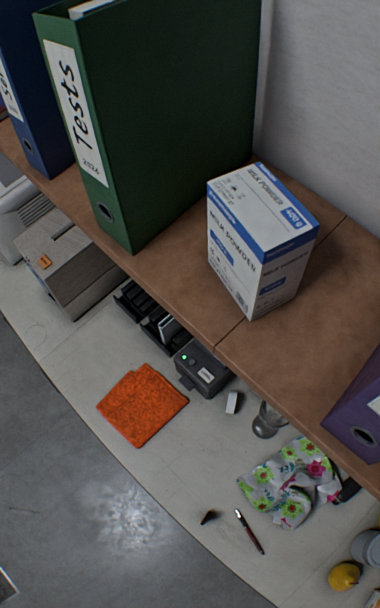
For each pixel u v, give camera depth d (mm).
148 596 1389
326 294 467
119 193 407
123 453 901
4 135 669
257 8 358
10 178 1034
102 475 1690
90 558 1484
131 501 1627
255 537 785
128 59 294
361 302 459
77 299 1016
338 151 469
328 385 412
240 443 902
